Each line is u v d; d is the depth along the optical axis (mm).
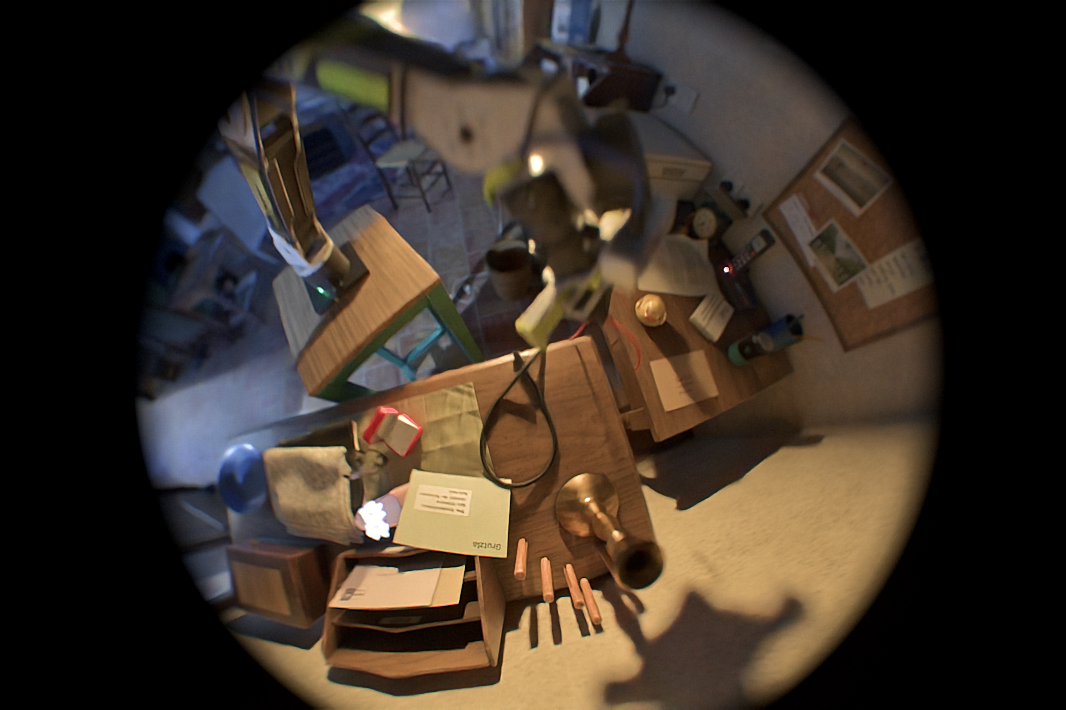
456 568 249
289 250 259
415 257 415
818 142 242
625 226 142
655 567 150
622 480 350
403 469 339
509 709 116
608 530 216
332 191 1742
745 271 525
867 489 174
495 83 87
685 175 553
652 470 835
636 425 570
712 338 500
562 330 1324
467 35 2023
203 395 1060
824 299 371
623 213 625
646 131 540
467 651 174
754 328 531
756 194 457
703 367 487
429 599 198
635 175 101
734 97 355
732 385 478
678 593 222
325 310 370
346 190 1732
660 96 568
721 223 500
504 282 1161
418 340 1275
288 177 161
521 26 682
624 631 193
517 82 97
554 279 226
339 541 285
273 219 190
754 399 679
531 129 96
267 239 1554
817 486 261
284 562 203
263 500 273
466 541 269
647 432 1176
